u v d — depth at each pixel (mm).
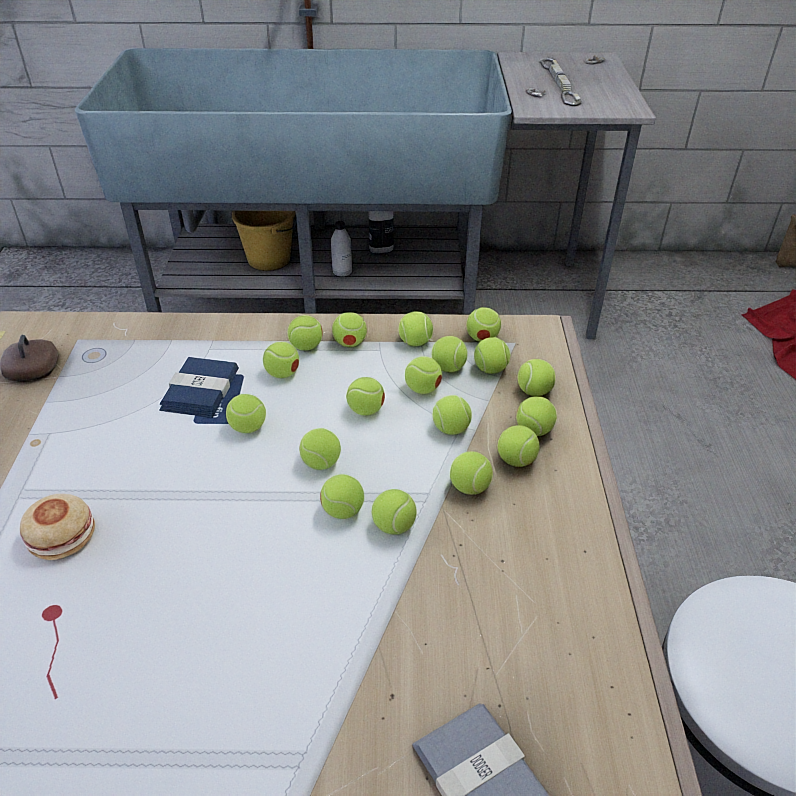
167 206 2531
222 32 2744
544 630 1046
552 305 3008
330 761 915
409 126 2302
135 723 949
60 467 1269
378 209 2530
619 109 2321
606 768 909
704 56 2781
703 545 2146
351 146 2348
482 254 3288
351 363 1471
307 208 2527
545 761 915
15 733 940
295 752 923
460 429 1295
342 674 997
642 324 2915
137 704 967
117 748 926
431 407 1378
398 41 2758
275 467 1269
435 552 1142
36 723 949
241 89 2787
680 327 2902
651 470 2357
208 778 900
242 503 1212
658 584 2050
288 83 2772
